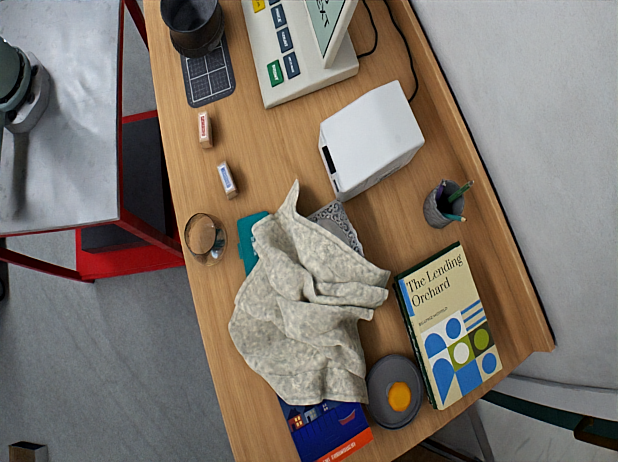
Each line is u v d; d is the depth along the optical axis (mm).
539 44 598
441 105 915
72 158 822
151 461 1157
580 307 570
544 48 587
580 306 570
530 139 663
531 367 748
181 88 955
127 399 1263
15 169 795
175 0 967
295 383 599
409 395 601
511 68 683
